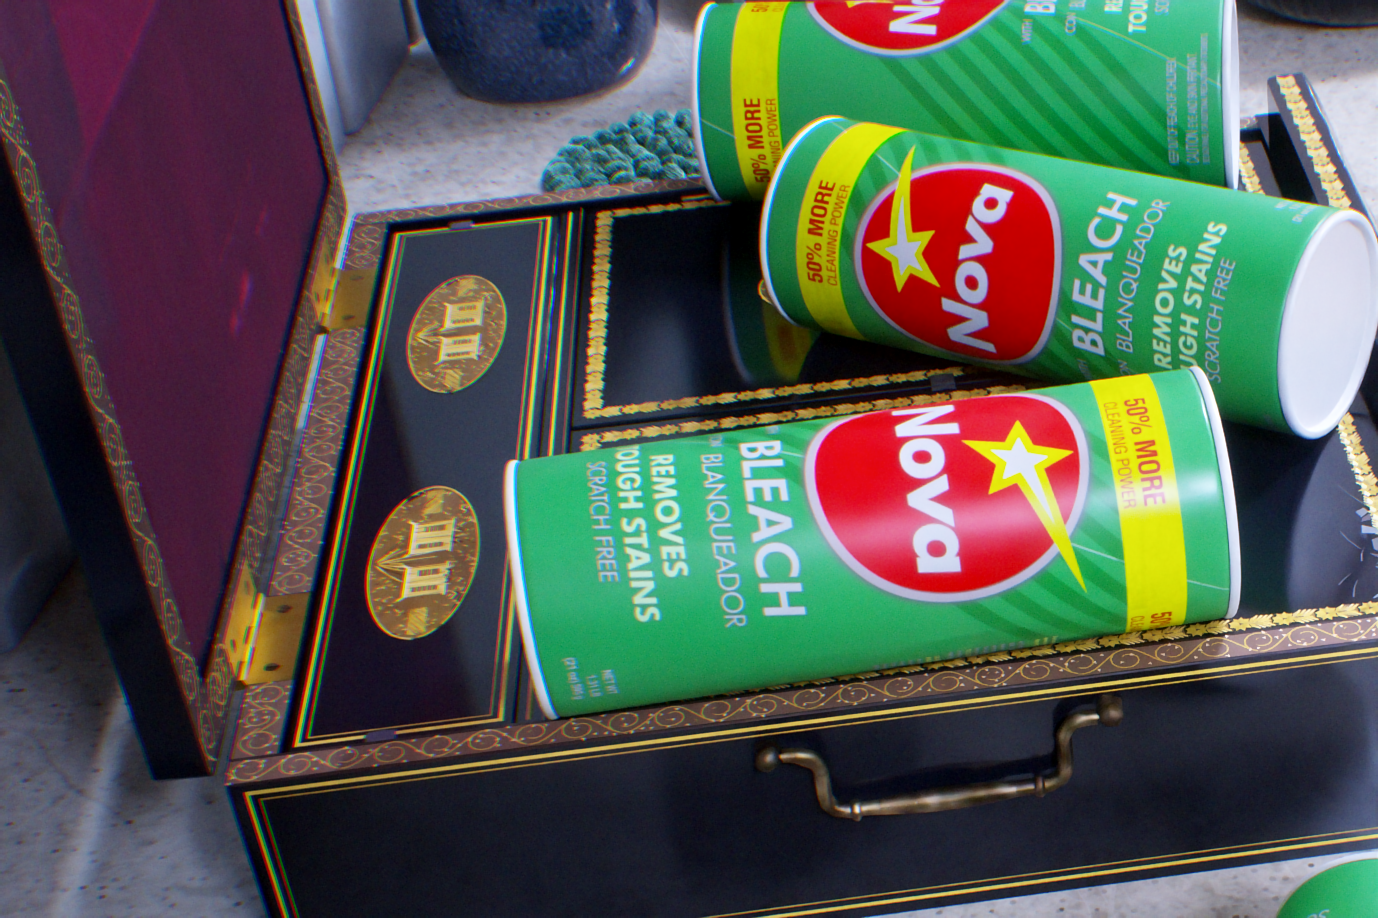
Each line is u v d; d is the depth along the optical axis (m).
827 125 0.838
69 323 0.613
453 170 1.143
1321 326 0.786
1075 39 0.895
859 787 0.715
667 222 0.939
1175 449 0.685
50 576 0.887
